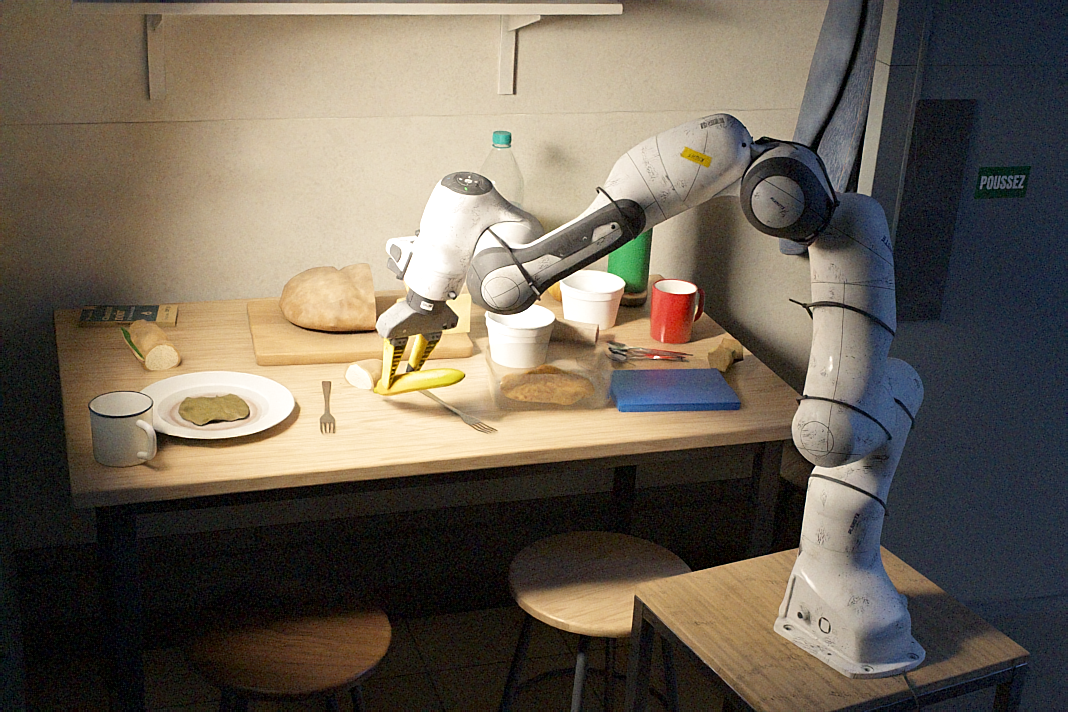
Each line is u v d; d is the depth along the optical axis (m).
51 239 2.637
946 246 2.338
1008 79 2.258
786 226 1.947
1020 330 2.441
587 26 2.788
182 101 2.616
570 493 3.164
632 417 2.364
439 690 2.928
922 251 2.329
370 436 2.250
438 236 2.105
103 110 2.581
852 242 1.983
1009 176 2.323
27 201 2.600
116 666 2.857
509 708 2.601
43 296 2.670
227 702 2.226
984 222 2.343
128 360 2.460
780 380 2.535
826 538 2.120
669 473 3.221
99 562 2.766
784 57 2.934
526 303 2.063
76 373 2.401
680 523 3.281
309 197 2.750
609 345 2.598
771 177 1.934
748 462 3.274
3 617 2.243
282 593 2.372
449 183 2.088
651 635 2.295
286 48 2.635
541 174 2.871
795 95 2.972
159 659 2.971
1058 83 2.285
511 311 2.068
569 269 2.041
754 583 2.301
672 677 2.501
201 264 2.736
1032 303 2.427
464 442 2.249
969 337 2.418
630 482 3.068
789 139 3.005
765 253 3.088
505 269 2.033
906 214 2.296
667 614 2.206
